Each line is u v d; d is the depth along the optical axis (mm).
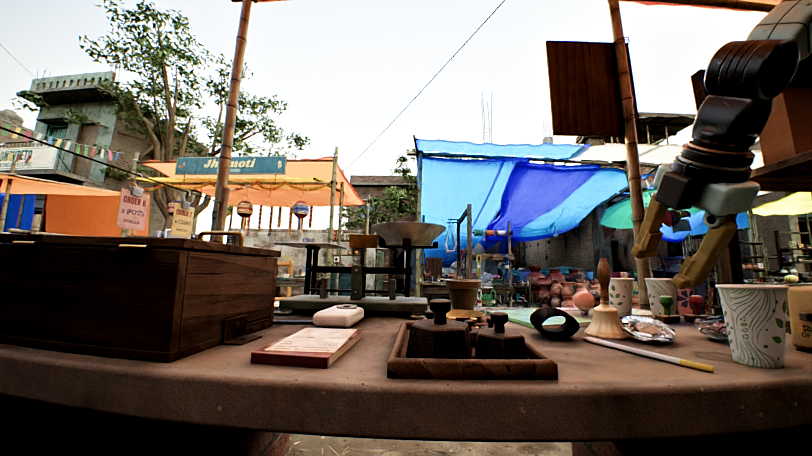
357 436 300
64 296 361
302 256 7112
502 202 4807
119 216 657
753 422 286
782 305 336
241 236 593
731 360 374
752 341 348
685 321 689
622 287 770
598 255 6963
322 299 783
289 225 5949
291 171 4164
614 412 294
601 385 308
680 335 539
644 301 952
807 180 635
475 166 3971
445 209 5419
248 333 514
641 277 967
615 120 1082
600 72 1114
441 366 330
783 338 335
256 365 356
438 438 297
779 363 333
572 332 508
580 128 1081
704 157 270
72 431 334
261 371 336
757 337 344
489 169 4052
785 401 287
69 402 311
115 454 368
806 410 284
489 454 1409
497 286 4826
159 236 3217
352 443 1486
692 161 281
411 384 313
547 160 3973
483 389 305
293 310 759
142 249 362
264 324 568
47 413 338
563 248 8849
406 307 750
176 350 358
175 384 312
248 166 3840
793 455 314
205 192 5108
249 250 512
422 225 754
